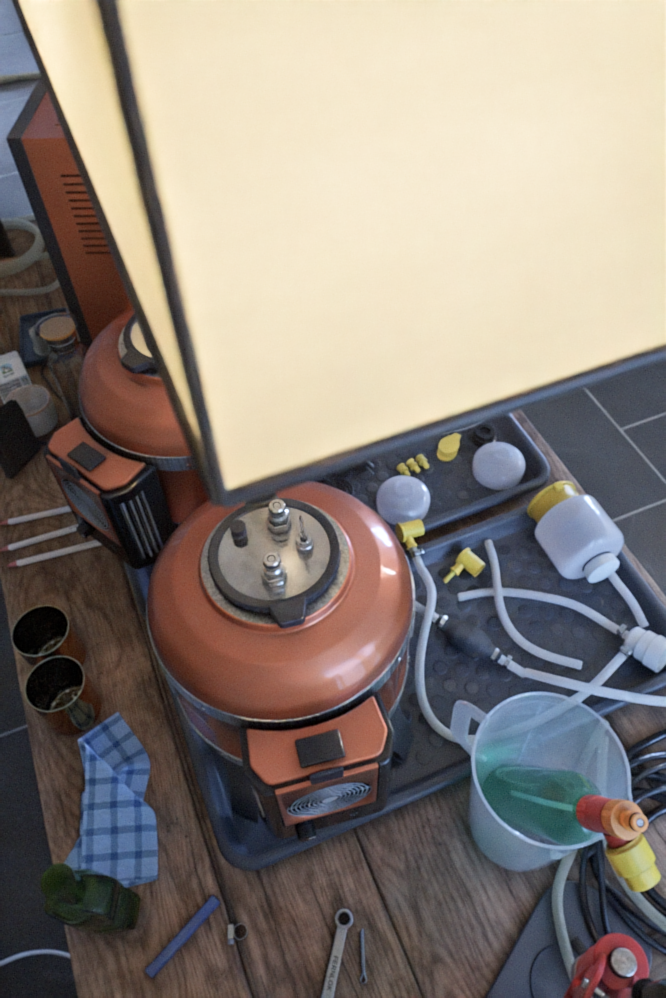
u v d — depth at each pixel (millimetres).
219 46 151
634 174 220
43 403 1438
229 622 751
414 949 912
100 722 1090
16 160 1083
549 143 200
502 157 197
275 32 153
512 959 893
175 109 156
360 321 221
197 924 921
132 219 229
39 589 1224
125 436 952
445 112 181
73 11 196
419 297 223
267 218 184
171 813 1013
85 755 1043
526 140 196
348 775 727
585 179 214
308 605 749
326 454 260
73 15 199
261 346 213
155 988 893
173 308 190
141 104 151
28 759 1834
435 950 911
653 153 217
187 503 1038
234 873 967
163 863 976
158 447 947
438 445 1384
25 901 1647
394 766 1041
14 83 3958
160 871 970
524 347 259
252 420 234
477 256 220
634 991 548
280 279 199
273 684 731
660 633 1143
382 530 833
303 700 737
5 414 1288
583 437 2407
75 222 1162
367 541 811
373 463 1360
